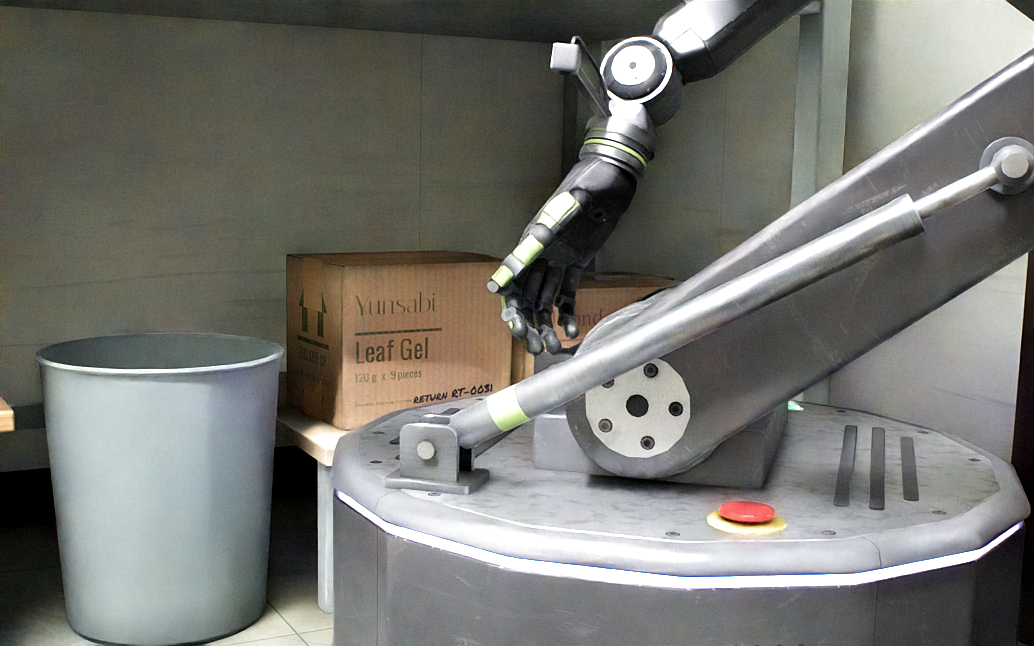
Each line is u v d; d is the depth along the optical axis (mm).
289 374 1415
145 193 1572
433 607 768
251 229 1644
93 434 1116
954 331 1292
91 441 1119
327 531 1249
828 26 1318
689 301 763
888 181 741
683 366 790
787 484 843
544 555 715
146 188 1572
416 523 767
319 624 1233
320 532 1262
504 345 1389
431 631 771
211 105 1596
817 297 762
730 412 787
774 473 872
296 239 1675
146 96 1556
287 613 1260
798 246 761
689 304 759
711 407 789
